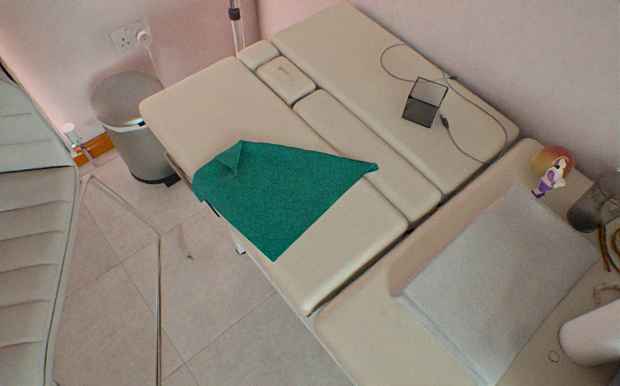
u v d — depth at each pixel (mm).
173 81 1798
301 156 963
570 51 875
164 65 1709
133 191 1693
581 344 708
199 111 1034
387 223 886
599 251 850
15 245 749
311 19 1236
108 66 1544
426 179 954
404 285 804
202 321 1430
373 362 739
